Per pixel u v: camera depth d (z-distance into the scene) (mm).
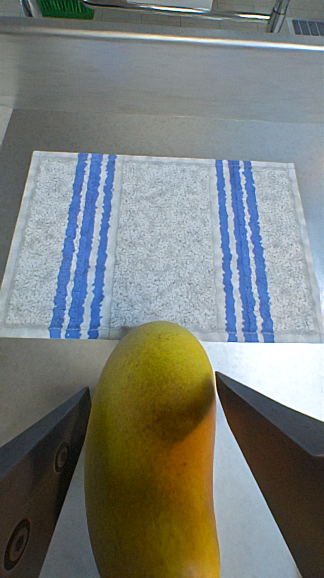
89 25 176
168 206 196
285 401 157
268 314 171
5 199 197
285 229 194
